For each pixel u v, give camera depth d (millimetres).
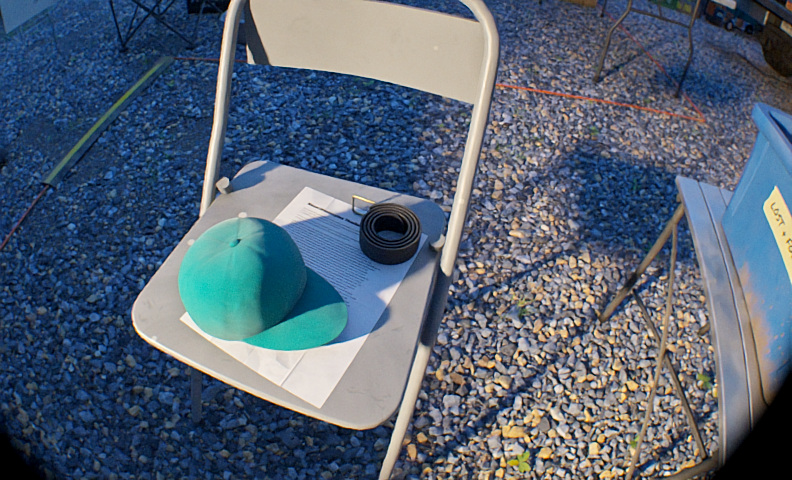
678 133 1758
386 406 396
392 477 649
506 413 770
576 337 914
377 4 555
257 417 743
